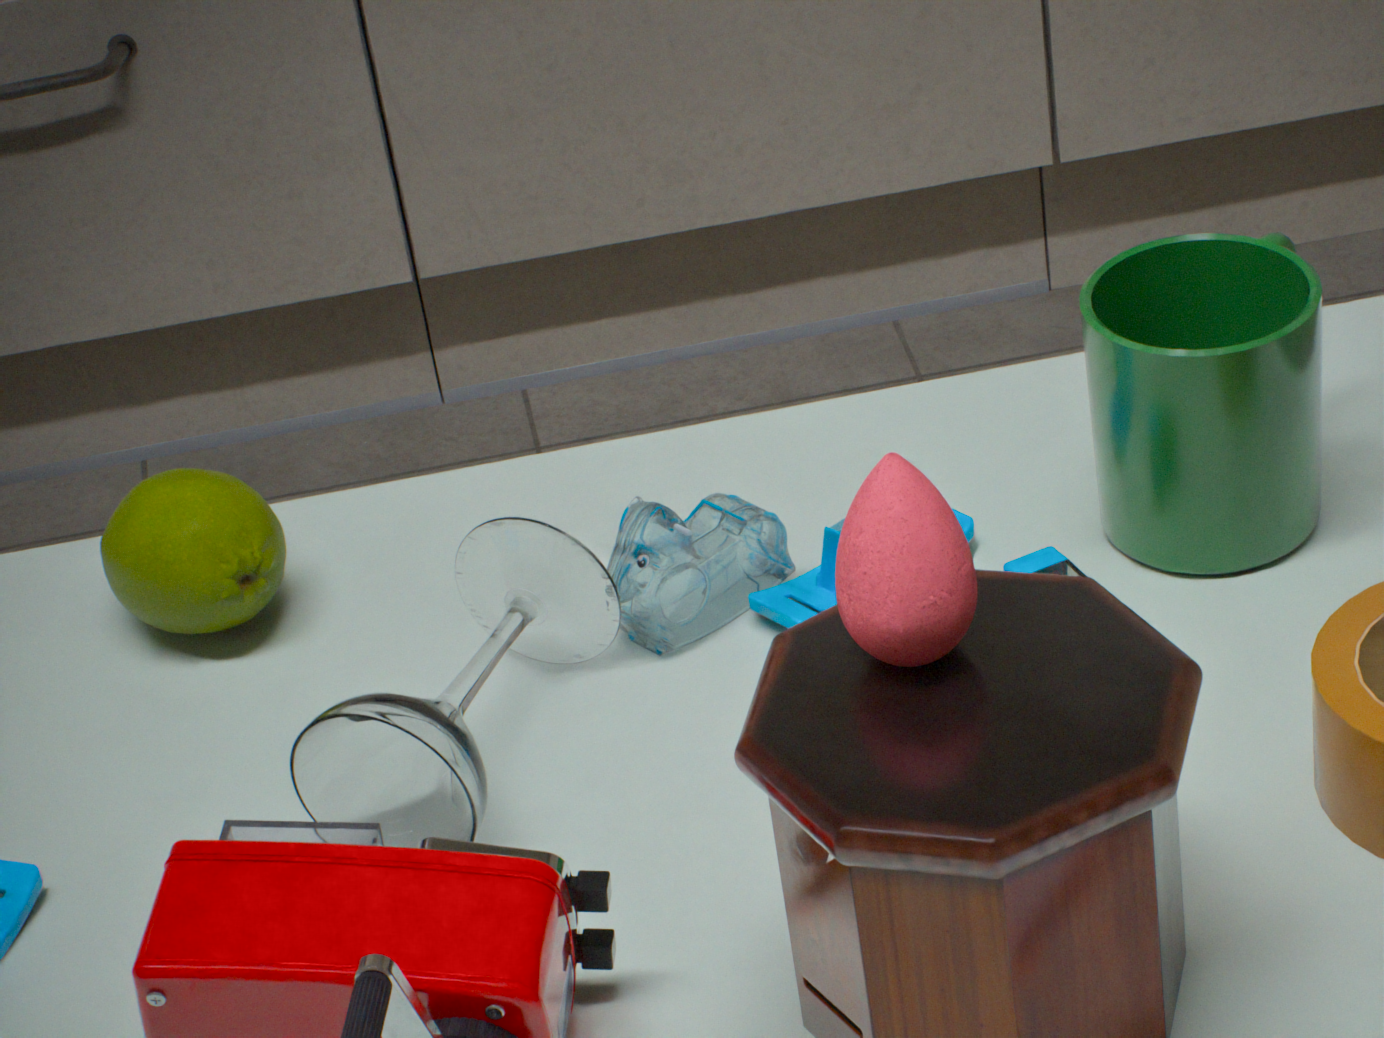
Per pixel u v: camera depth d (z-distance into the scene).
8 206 2.522
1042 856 0.931
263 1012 0.977
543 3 2.512
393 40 2.505
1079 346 2.750
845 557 0.967
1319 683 1.070
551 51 2.536
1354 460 1.252
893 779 0.946
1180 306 1.217
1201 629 1.178
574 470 1.295
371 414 2.762
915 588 0.959
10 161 2.501
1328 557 1.205
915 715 0.968
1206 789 1.109
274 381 2.728
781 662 0.994
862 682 0.983
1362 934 1.046
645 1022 1.045
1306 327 1.155
